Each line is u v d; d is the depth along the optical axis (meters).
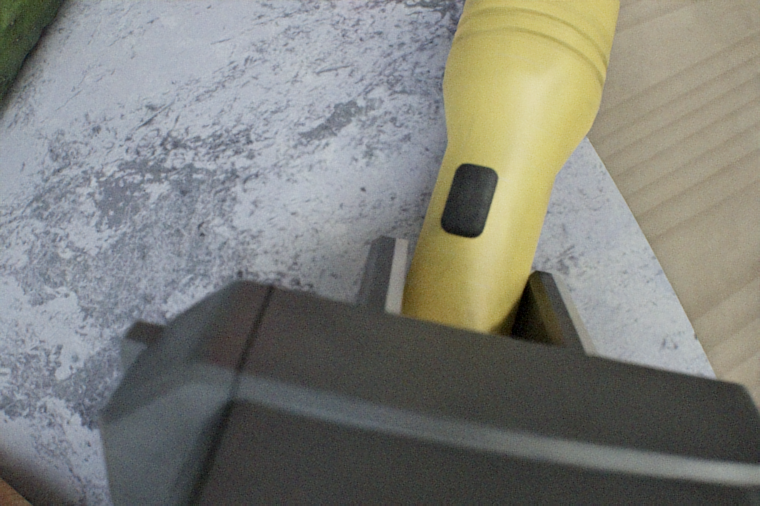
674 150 0.184
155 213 0.189
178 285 0.184
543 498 0.071
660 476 0.077
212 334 0.084
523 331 0.150
